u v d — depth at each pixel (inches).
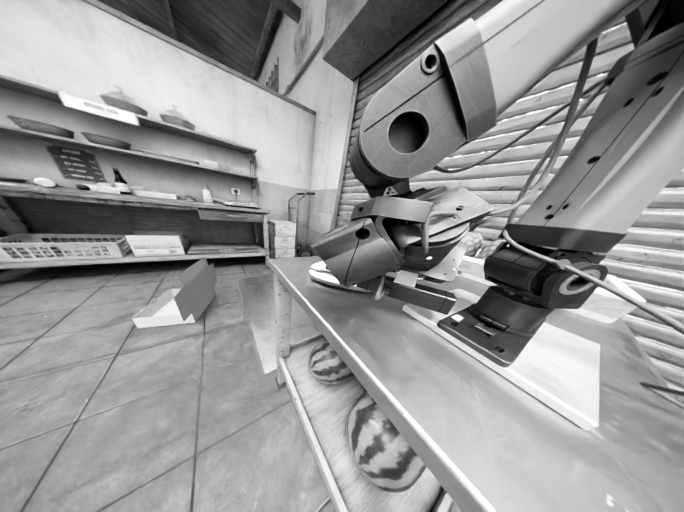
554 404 5.38
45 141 46.51
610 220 5.30
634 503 3.68
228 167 68.07
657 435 5.10
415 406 5.06
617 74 5.05
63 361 26.88
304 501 16.87
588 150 5.49
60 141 45.80
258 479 17.86
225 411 23.13
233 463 18.72
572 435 4.82
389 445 12.46
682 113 4.13
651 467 4.33
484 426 4.77
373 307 10.23
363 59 44.80
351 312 9.43
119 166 55.24
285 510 16.25
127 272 56.70
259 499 16.67
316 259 18.47
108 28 43.57
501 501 3.48
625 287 13.58
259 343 34.86
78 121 47.64
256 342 35.01
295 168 84.13
